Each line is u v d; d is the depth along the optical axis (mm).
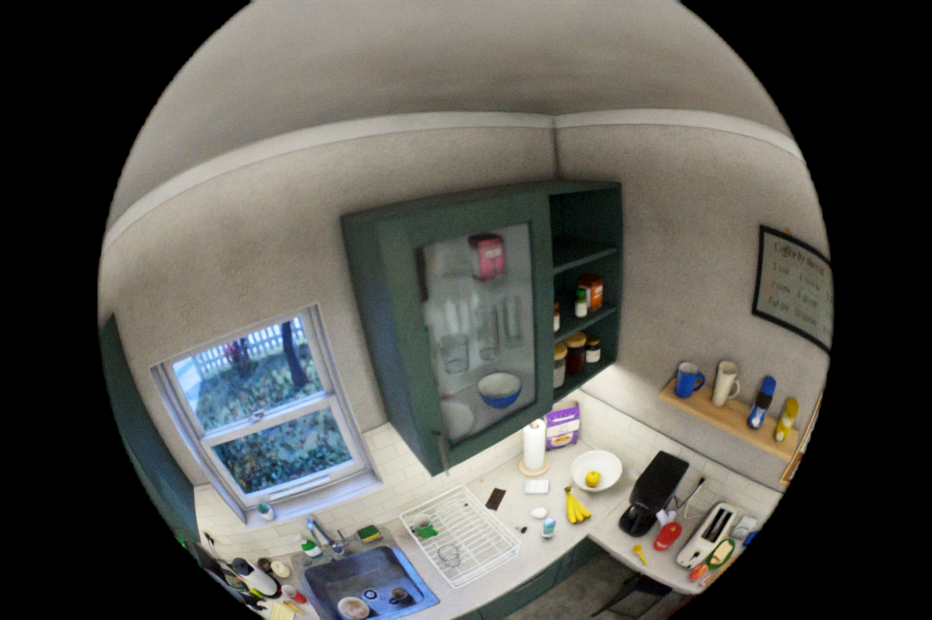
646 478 1016
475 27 313
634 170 1021
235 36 141
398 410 984
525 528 1202
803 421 499
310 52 285
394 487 1284
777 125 346
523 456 1634
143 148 216
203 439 871
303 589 858
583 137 1152
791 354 608
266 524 955
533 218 879
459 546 1168
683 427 1097
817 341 459
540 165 1269
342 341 1030
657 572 785
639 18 213
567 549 1068
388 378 955
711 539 717
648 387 1235
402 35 312
